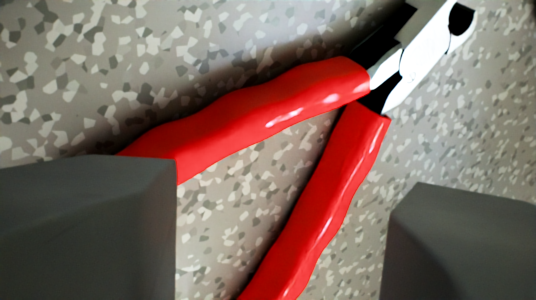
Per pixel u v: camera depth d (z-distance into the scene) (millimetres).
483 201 85
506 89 228
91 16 131
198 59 150
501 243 64
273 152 178
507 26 212
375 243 227
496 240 65
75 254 64
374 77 169
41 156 139
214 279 188
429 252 59
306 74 161
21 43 126
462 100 217
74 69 134
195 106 156
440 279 56
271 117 153
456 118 219
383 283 72
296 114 158
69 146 142
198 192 169
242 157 172
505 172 255
